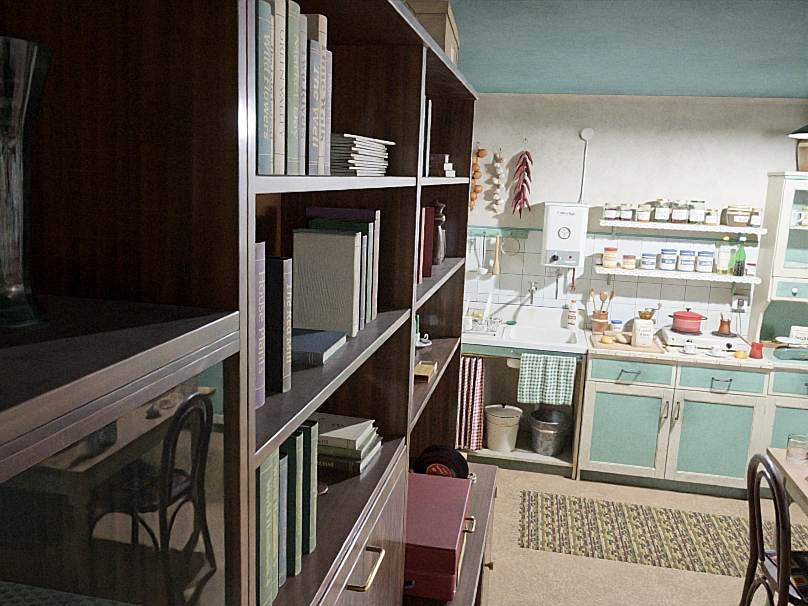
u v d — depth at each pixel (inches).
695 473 161.93
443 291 97.63
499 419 172.11
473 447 172.34
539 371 164.27
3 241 26.27
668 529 146.52
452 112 93.13
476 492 92.31
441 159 85.61
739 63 119.38
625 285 178.63
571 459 171.74
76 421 16.34
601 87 157.24
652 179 173.15
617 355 160.07
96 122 24.64
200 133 23.92
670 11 85.18
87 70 24.37
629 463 164.89
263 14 29.25
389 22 46.71
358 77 56.13
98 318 22.65
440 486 80.01
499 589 123.15
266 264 34.19
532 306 183.97
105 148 24.74
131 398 18.50
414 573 67.87
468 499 78.99
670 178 172.26
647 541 141.30
